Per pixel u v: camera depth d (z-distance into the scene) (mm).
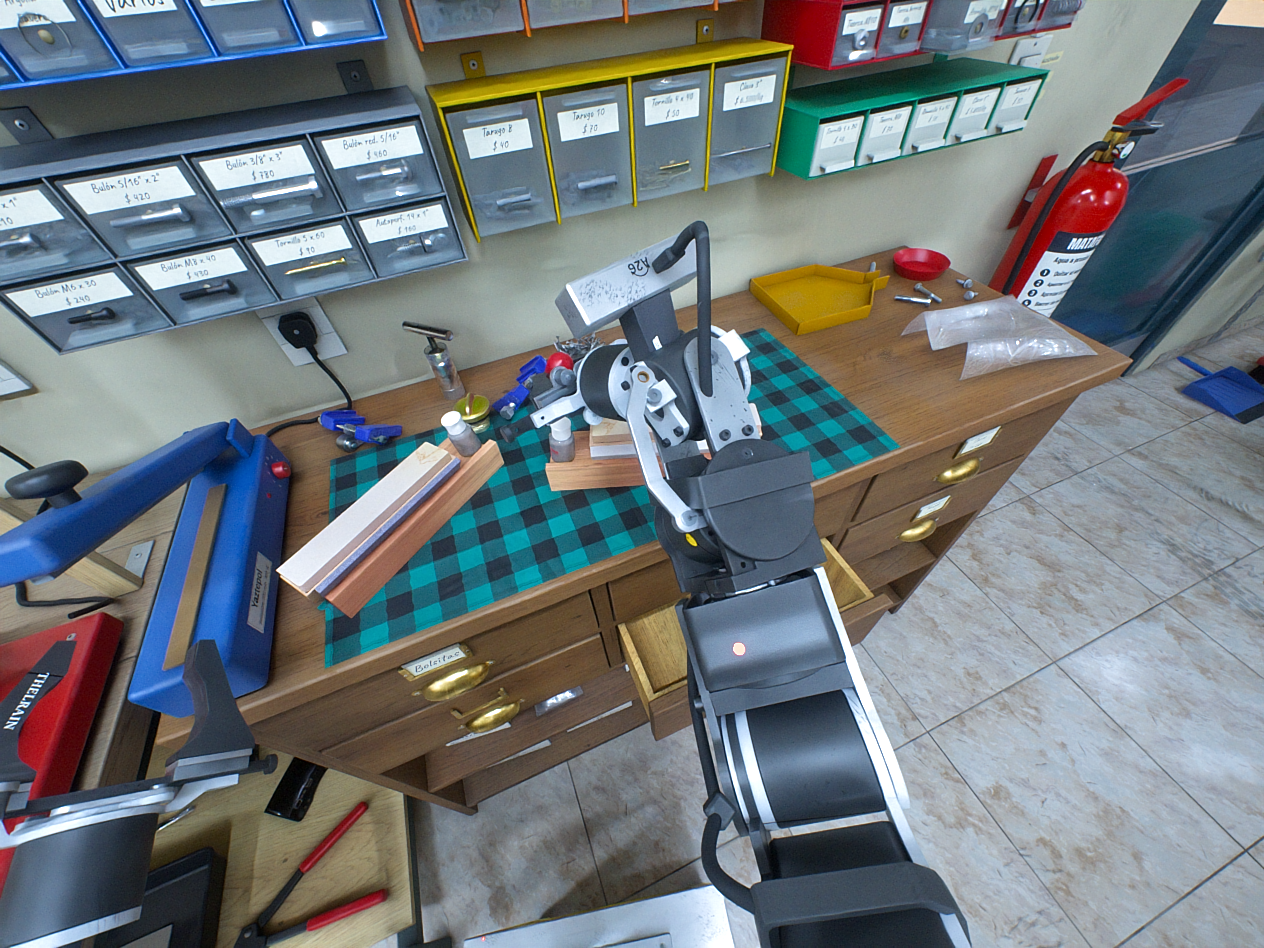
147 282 449
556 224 697
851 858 203
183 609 444
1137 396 1913
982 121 681
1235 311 1957
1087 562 1454
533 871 1055
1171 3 837
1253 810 1044
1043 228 963
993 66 702
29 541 312
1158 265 1538
